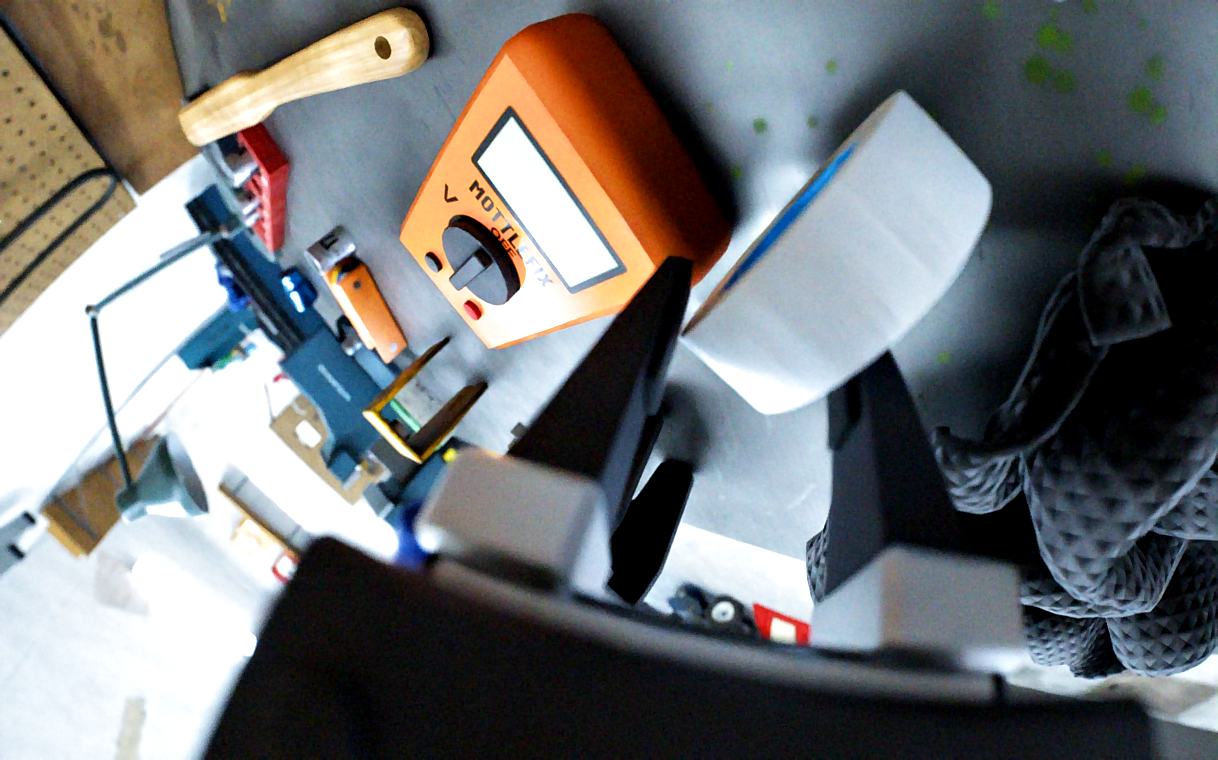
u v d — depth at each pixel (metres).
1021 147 0.057
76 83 0.182
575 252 0.110
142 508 0.409
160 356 1.328
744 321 0.057
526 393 0.296
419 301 0.299
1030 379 0.056
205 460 3.273
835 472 0.065
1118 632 0.072
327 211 0.291
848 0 0.058
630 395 0.057
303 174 0.270
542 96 0.080
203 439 3.259
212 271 1.119
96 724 0.907
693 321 0.083
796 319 0.052
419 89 0.139
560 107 0.080
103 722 0.950
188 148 0.447
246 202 0.329
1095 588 0.054
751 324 0.056
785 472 0.180
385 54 0.117
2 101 0.117
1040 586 0.075
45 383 0.543
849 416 0.059
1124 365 0.057
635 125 0.087
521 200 0.107
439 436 0.295
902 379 0.060
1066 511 0.058
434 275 0.173
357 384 0.517
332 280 0.323
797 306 0.051
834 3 0.060
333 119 0.189
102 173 0.250
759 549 2.584
